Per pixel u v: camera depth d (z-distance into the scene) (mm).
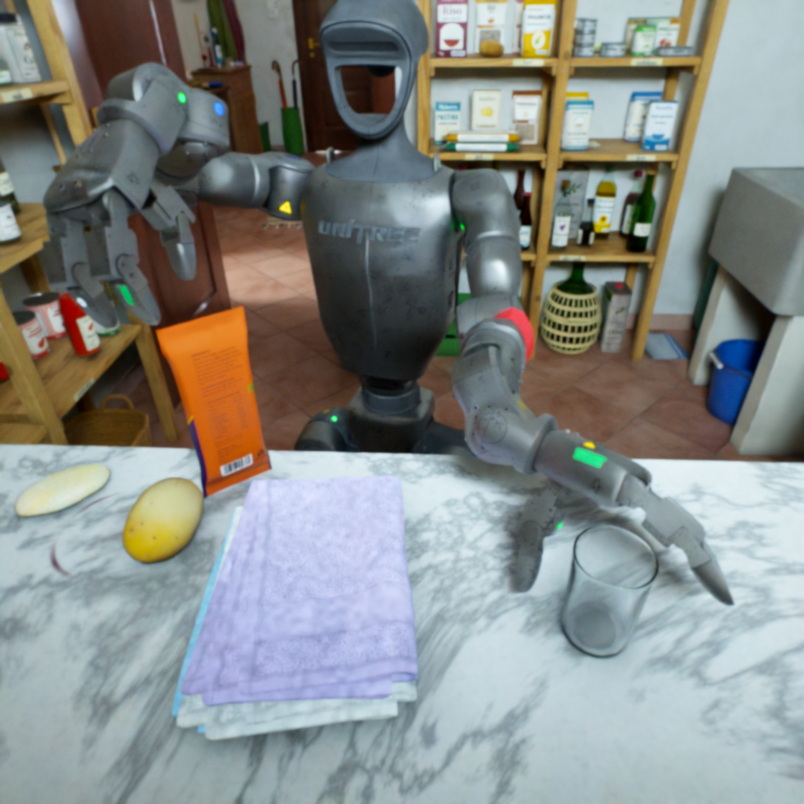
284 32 5699
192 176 594
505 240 665
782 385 1837
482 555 534
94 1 1689
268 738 401
